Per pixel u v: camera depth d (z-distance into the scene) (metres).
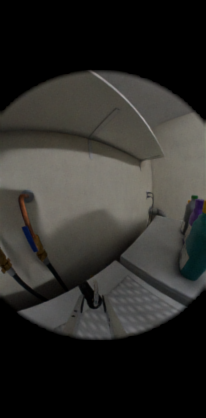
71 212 0.318
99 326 0.069
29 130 0.158
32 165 0.200
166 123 0.514
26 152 0.177
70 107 0.126
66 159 0.273
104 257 0.495
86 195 0.353
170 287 0.122
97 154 0.359
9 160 0.146
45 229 0.256
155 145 0.350
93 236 0.408
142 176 0.718
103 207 0.426
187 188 0.591
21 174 0.183
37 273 0.228
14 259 0.173
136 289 0.155
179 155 0.564
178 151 0.557
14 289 0.144
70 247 0.329
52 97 0.080
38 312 0.079
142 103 0.363
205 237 0.093
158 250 0.290
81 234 0.360
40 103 0.084
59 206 0.284
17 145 0.150
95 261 0.444
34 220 0.229
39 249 0.175
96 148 0.349
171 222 0.499
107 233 0.475
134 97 0.317
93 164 0.353
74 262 0.348
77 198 0.328
